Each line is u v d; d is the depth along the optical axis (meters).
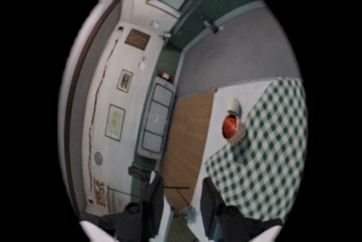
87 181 1.735
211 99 1.696
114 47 2.023
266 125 0.288
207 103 1.771
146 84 2.771
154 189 0.064
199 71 2.221
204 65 2.084
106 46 1.876
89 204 1.631
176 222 1.740
